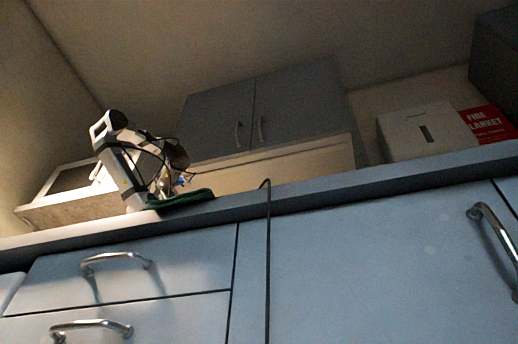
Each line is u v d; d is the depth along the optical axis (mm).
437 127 1266
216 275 539
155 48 1746
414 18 1593
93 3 1607
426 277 435
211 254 574
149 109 2003
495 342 364
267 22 1633
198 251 587
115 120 901
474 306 395
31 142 1491
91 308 570
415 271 445
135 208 881
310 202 570
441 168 509
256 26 1648
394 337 397
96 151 879
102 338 521
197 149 1352
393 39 1664
